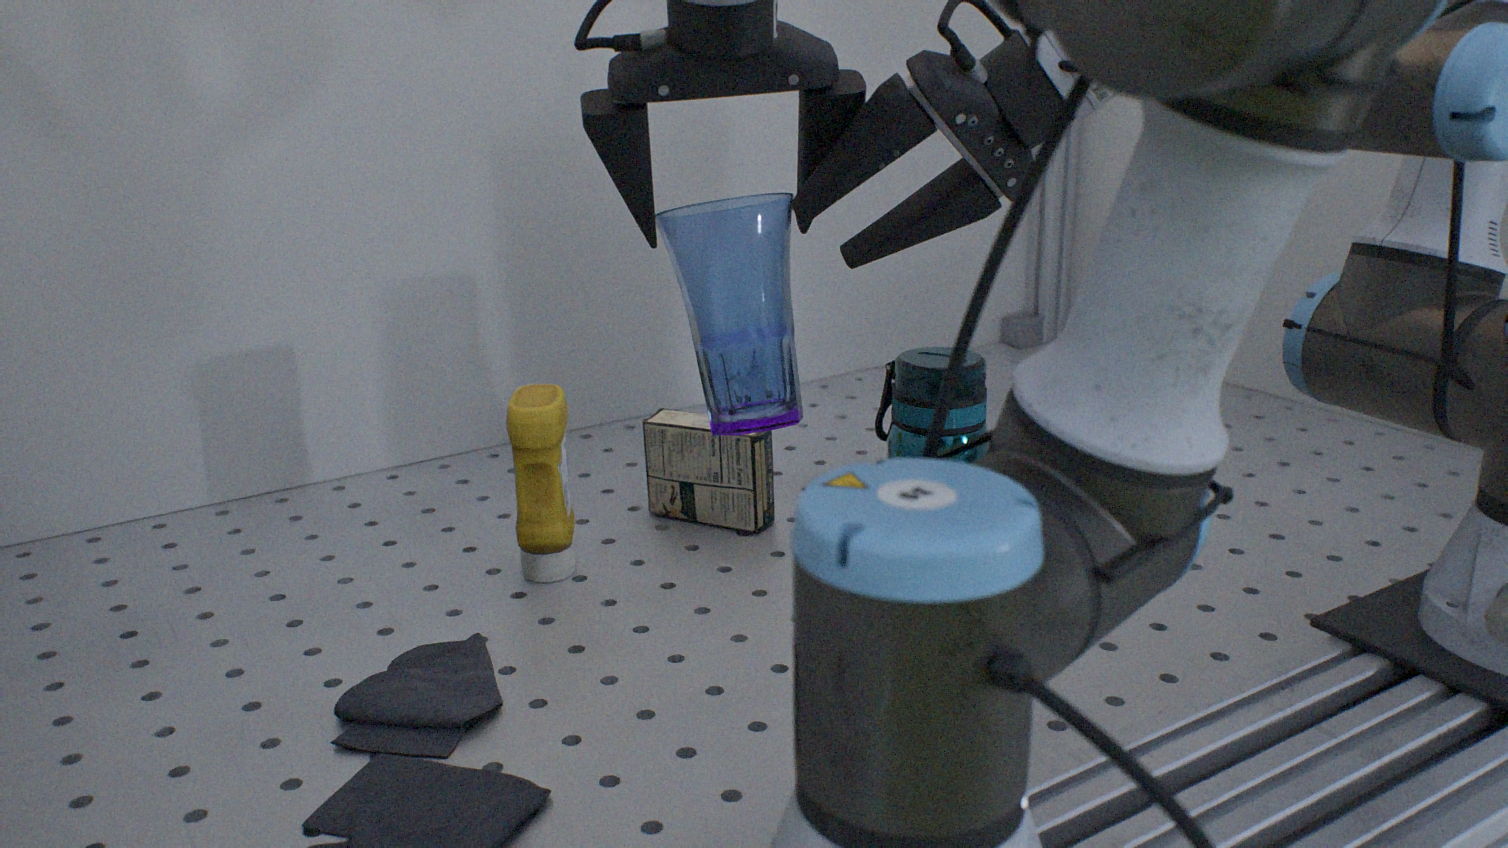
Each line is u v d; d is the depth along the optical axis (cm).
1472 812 61.6
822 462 121.4
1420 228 77.9
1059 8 36.7
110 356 105.6
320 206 111.6
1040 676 46.1
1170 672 82.3
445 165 116.7
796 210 72.9
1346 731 68.3
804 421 132.9
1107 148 151.6
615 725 77.3
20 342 101.8
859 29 137.8
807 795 47.2
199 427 110.9
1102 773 66.1
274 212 109.6
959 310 156.9
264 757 74.8
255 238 109.3
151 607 94.0
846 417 134.3
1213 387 49.1
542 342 126.8
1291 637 86.6
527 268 123.8
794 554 44.9
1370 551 99.7
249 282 110.0
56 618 92.6
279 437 114.9
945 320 156.0
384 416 119.8
